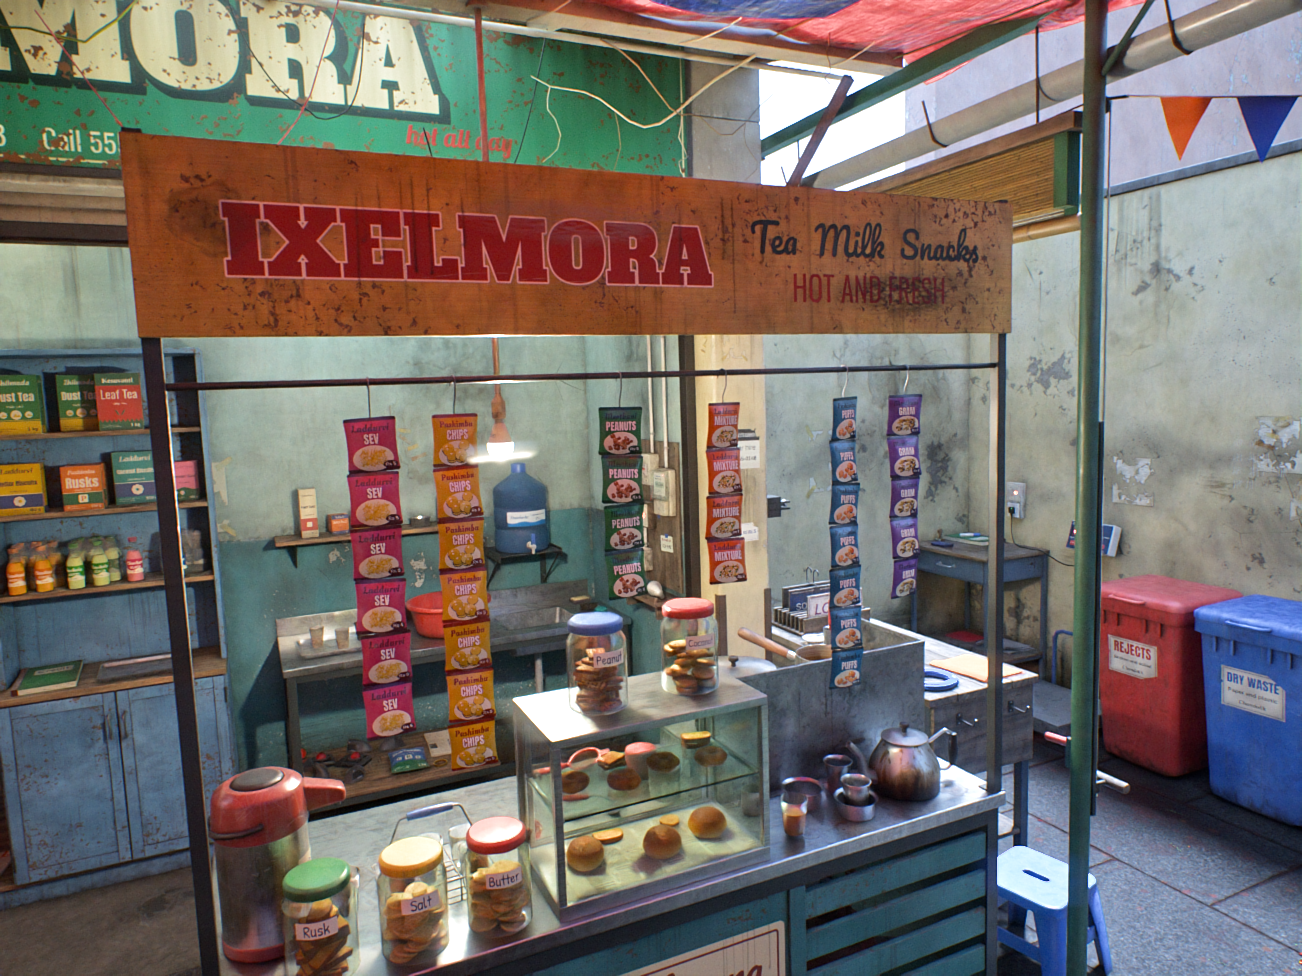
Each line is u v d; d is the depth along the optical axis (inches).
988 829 80.30
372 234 52.49
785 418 192.18
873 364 201.26
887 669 86.53
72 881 129.32
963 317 72.98
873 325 69.06
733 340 126.26
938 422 211.09
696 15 84.54
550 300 57.59
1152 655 152.44
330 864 58.43
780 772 81.98
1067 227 83.99
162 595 142.83
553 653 173.38
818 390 195.31
